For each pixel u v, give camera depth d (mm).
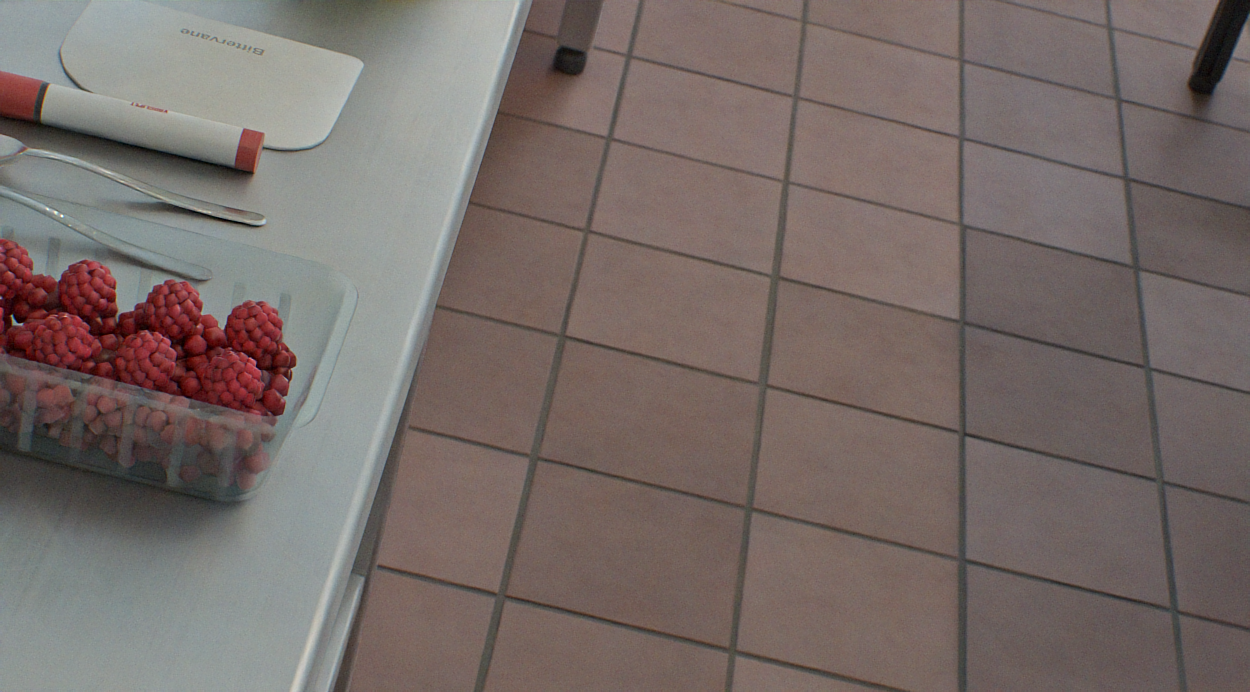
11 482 835
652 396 2414
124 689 769
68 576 804
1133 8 3374
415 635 2070
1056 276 2762
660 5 3079
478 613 2109
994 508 2388
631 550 2220
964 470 2430
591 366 2432
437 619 2092
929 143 2944
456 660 2057
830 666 2152
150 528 831
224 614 806
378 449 895
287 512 853
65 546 815
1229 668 2269
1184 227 2915
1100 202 2919
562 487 2270
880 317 2616
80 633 785
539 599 2140
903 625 2218
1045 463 2467
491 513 2219
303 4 1140
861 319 2605
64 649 778
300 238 988
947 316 2646
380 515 1726
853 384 2505
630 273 2580
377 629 2066
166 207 985
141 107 1007
